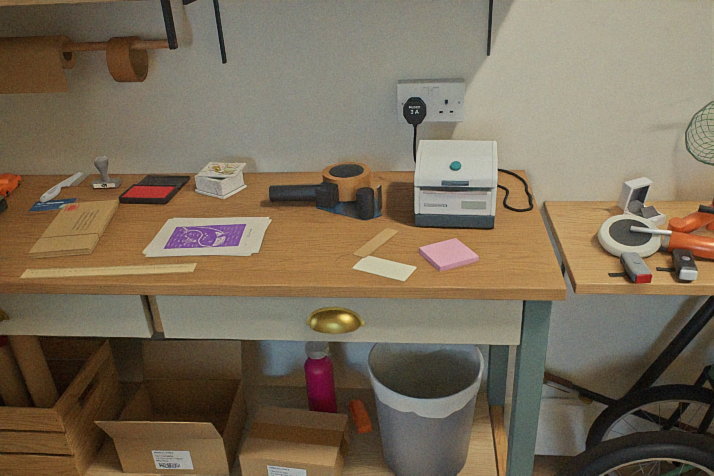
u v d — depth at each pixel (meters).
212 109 1.444
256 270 1.096
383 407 1.363
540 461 1.803
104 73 1.428
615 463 1.342
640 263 1.147
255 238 1.197
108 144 1.512
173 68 1.407
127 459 1.480
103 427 1.391
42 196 1.406
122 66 1.277
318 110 1.419
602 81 1.327
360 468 1.481
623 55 1.298
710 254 1.181
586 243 1.282
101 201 1.363
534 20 1.283
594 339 1.640
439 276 1.048
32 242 1.237
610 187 1.437
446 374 1.514
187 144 1.491
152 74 1.418
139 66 1.352
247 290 1.062
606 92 1.337
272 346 1.759
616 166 1.412
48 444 1.444
